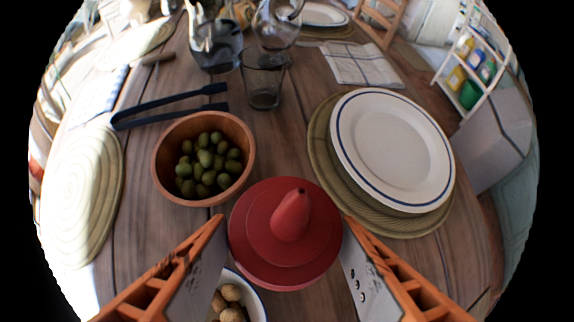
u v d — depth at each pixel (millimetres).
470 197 279
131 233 220
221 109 323
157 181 202
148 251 212
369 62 442
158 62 391
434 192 251
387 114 341
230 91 358
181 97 333
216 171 240
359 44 488
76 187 232
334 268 222
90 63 1759
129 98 345
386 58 476
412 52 2090
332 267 223
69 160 254
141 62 381
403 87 409
